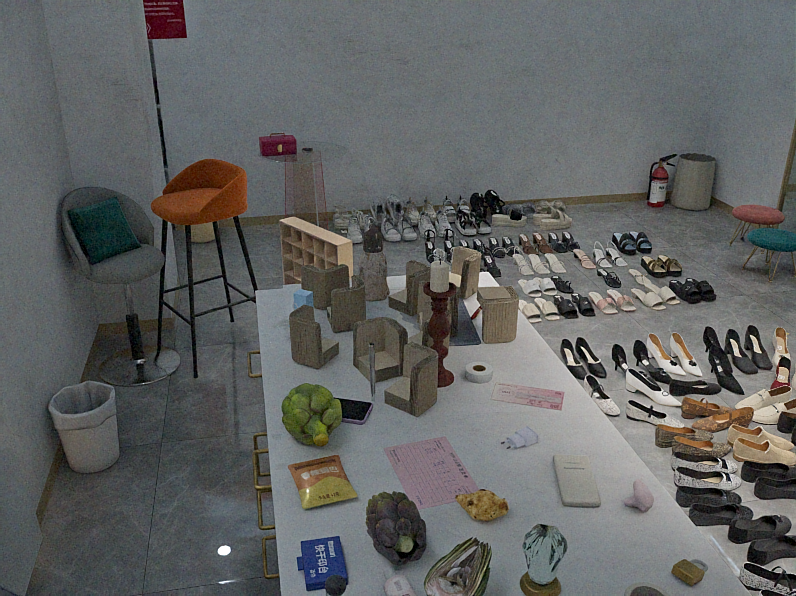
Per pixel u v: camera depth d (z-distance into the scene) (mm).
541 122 5484
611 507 1299
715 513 2588
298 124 5127
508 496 1326
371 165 5355
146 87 3595
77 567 2360
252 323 3938
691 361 3485
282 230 3948
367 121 5217
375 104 5179
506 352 1806
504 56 5224
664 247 4977
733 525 2446
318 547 1187
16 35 2737
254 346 3708
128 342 3741
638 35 5360
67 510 2604
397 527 1143
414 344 1608
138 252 3306
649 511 1289
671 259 4545
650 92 5562
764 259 4787
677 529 1247
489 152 5498
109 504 2635
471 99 5304
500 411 1573
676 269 4540
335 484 1324
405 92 5187
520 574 1157
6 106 2558
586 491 1313
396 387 1597
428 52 5105
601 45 5335
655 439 2962
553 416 1556
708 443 2948
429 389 1557
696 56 5518
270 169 5216
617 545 1214
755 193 5319
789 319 3994
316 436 1381
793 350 3678
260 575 2337
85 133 3392
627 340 3773
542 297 4245
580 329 3883
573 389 1653
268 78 4960
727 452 2899
